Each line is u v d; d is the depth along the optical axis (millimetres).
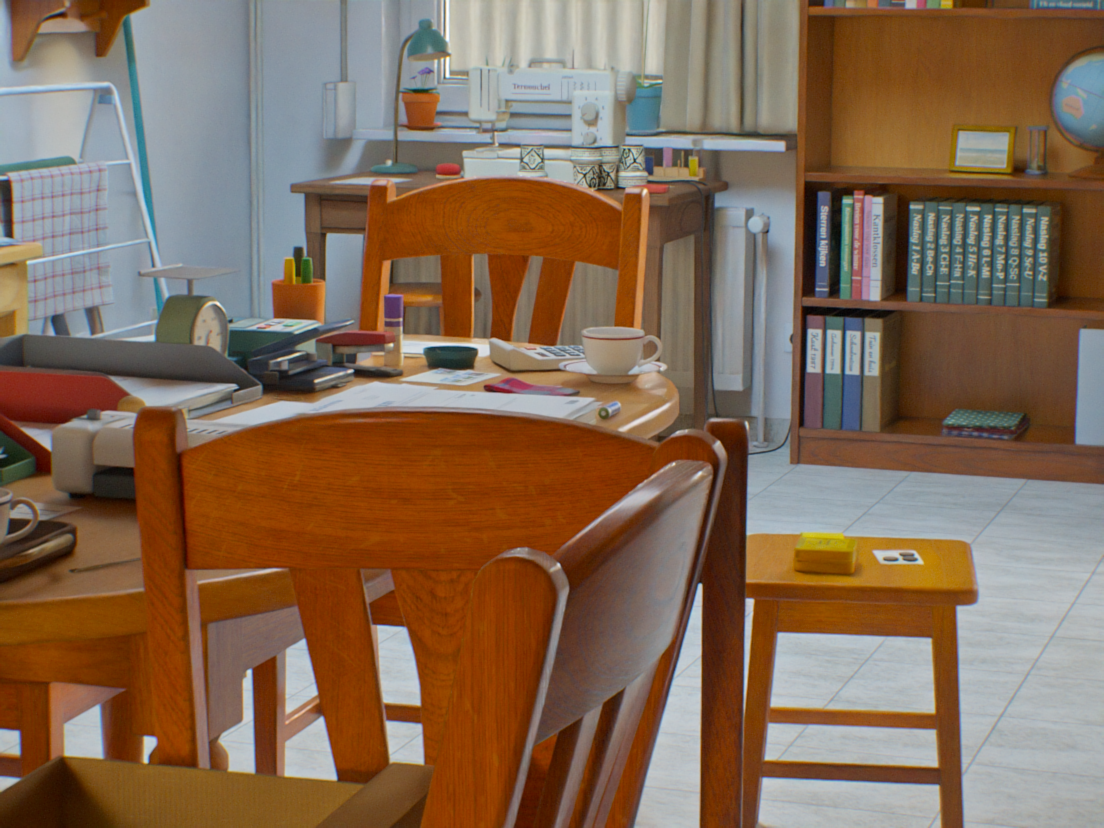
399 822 1789
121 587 2237
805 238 6990
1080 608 5457
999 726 4583
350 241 7728
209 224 7513
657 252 6688
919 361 7219
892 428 7048
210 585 2259
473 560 1904
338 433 1882
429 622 1939
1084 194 7008
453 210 4147
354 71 7645
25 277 5531
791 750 4430
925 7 6789
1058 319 7080
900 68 7117
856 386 6996
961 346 7175
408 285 7161
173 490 1929
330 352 3484
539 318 4100
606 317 7371
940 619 3668
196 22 7362
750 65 7171
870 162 7181
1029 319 7105
